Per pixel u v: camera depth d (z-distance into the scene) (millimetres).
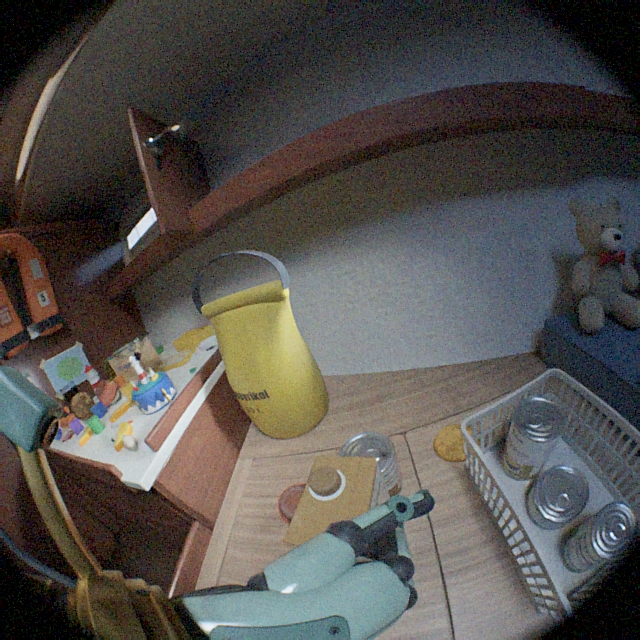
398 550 59
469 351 478
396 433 390
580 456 153
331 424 473
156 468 250
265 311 411
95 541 448
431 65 308
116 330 871
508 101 182
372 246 549
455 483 251
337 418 484
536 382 231
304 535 122
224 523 293
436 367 513
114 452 286
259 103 542
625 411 119
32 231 428
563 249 330
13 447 315
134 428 353
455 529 187
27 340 373
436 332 514
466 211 426
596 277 216
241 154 613
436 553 174
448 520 204
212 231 679
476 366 453
